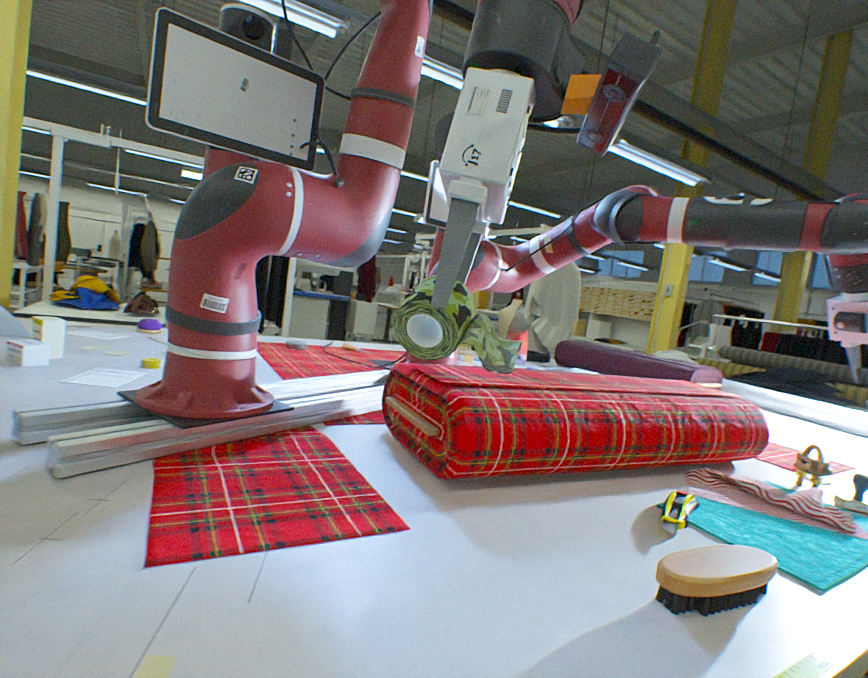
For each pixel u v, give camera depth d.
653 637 0.411
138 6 9.511
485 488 0.691
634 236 0.960
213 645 0.335
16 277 7.002
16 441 0.614
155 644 0.327
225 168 0.637
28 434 0.603
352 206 0.720
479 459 0.650
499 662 0.358
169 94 0.641
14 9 2.531
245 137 0.713
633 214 0.938
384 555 0.481
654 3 7.963
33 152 9.897
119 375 1.002
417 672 0.338
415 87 0.730
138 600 0.367
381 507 0.582
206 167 0.702
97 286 2.855
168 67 0.635
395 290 9.288
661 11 8.095
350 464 0.705
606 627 0.416
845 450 1.295
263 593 0.397
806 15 7.668
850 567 0.586
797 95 10.137
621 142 4.351
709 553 0.494
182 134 0.659
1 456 0.566
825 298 12.513
